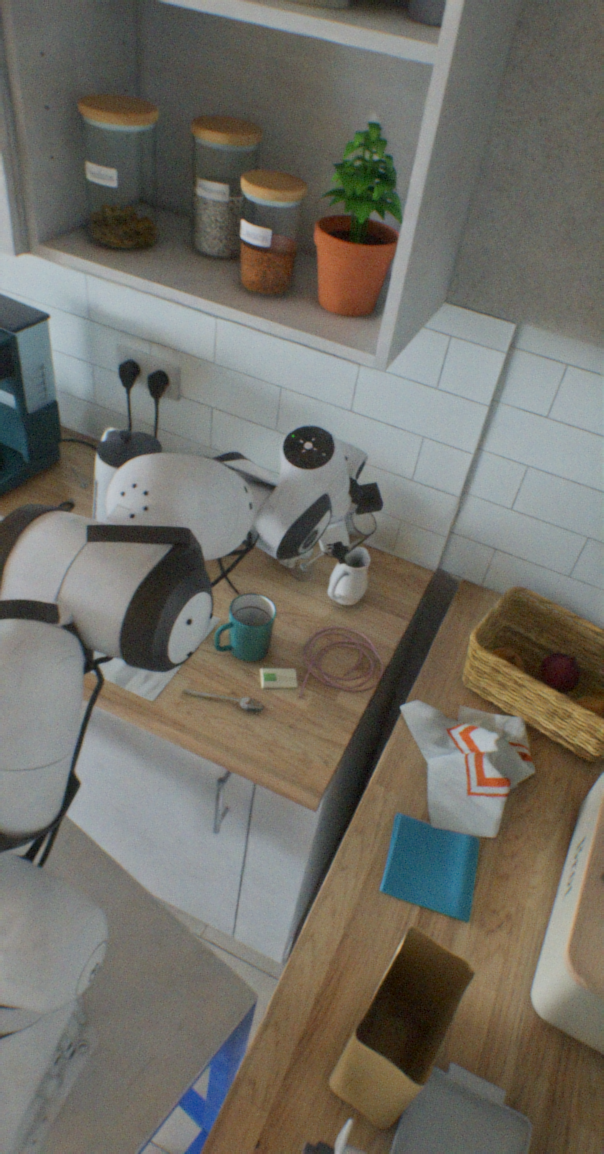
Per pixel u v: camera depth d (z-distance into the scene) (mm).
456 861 1103
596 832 1002
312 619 1431
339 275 1063
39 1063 834
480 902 1069
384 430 1436
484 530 1485
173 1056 930
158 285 1107
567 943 890
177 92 1211
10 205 1101
